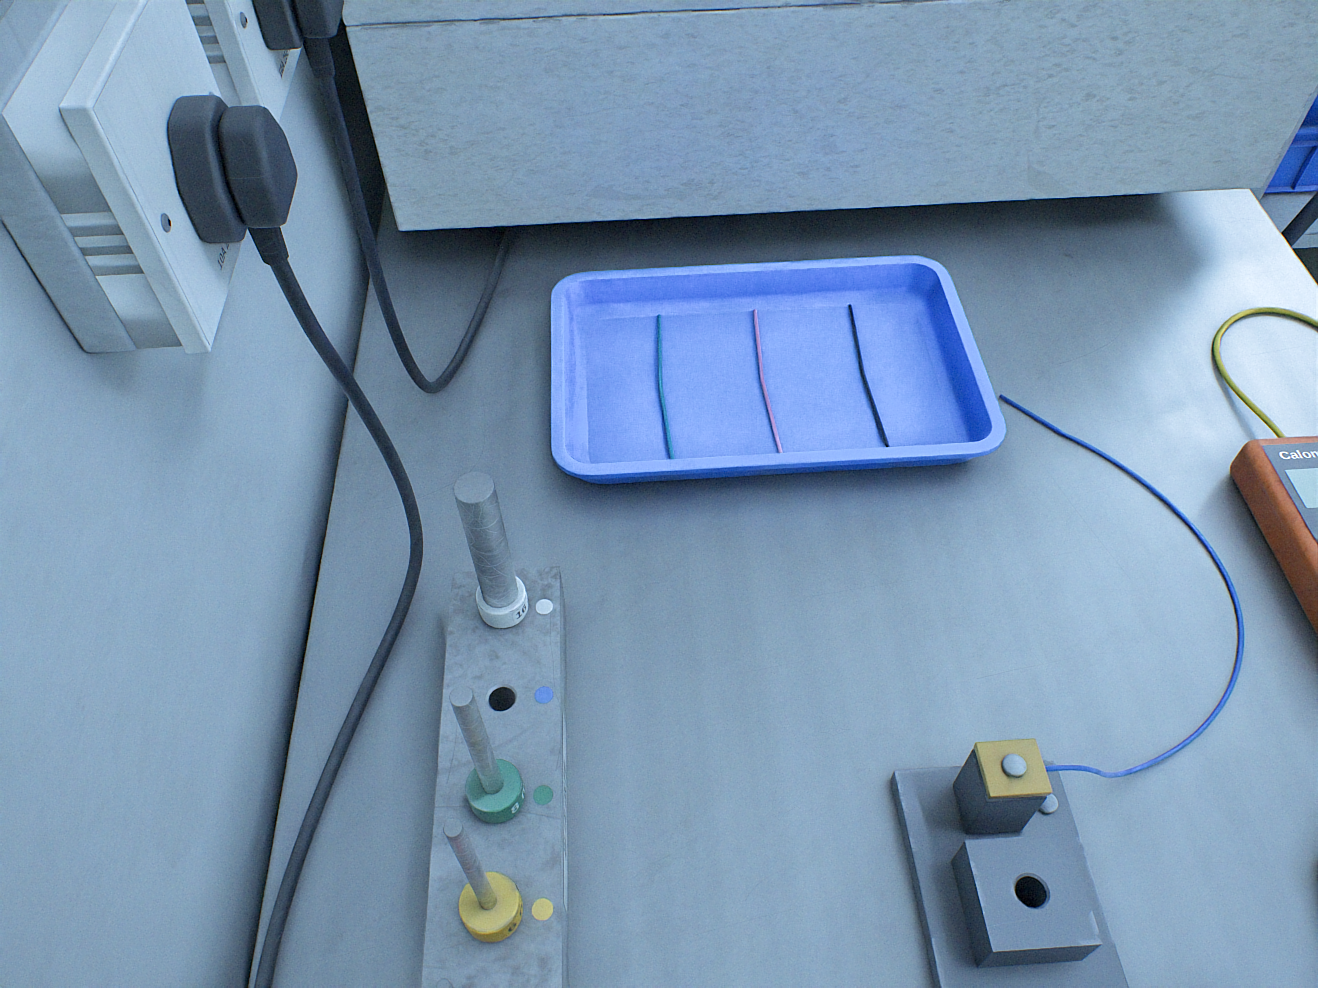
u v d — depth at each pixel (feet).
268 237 1.094
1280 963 1.274
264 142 0.996
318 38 1.323
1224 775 1.427
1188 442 1.810
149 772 1.139
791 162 1.985
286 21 1.255
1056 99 1.912
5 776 0.881
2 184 0.888
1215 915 1.311
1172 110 1.946
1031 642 1.563
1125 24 1.803
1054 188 2.072
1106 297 2.052
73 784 0.986
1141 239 2.164
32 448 0.950
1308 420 1.838
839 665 1.543
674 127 1.908
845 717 1.490
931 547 1.676
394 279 2.118
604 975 1.277
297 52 1.415
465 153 1.924
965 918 1.280
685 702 1.509
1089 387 1.897
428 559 1.675
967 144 1.977
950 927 1.275
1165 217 2.210
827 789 1.423
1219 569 1.641
